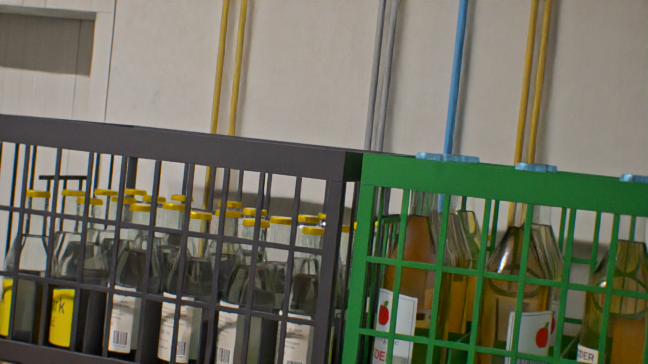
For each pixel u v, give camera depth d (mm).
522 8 1518
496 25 1528
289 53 1614
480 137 1535
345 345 1165
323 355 1173
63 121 1272
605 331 1093
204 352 1234
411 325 1164
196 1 1656
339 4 1592
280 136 1619
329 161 1170
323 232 1208
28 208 1289
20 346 1291
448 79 1547
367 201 1157
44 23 1918
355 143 1586
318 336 1175
